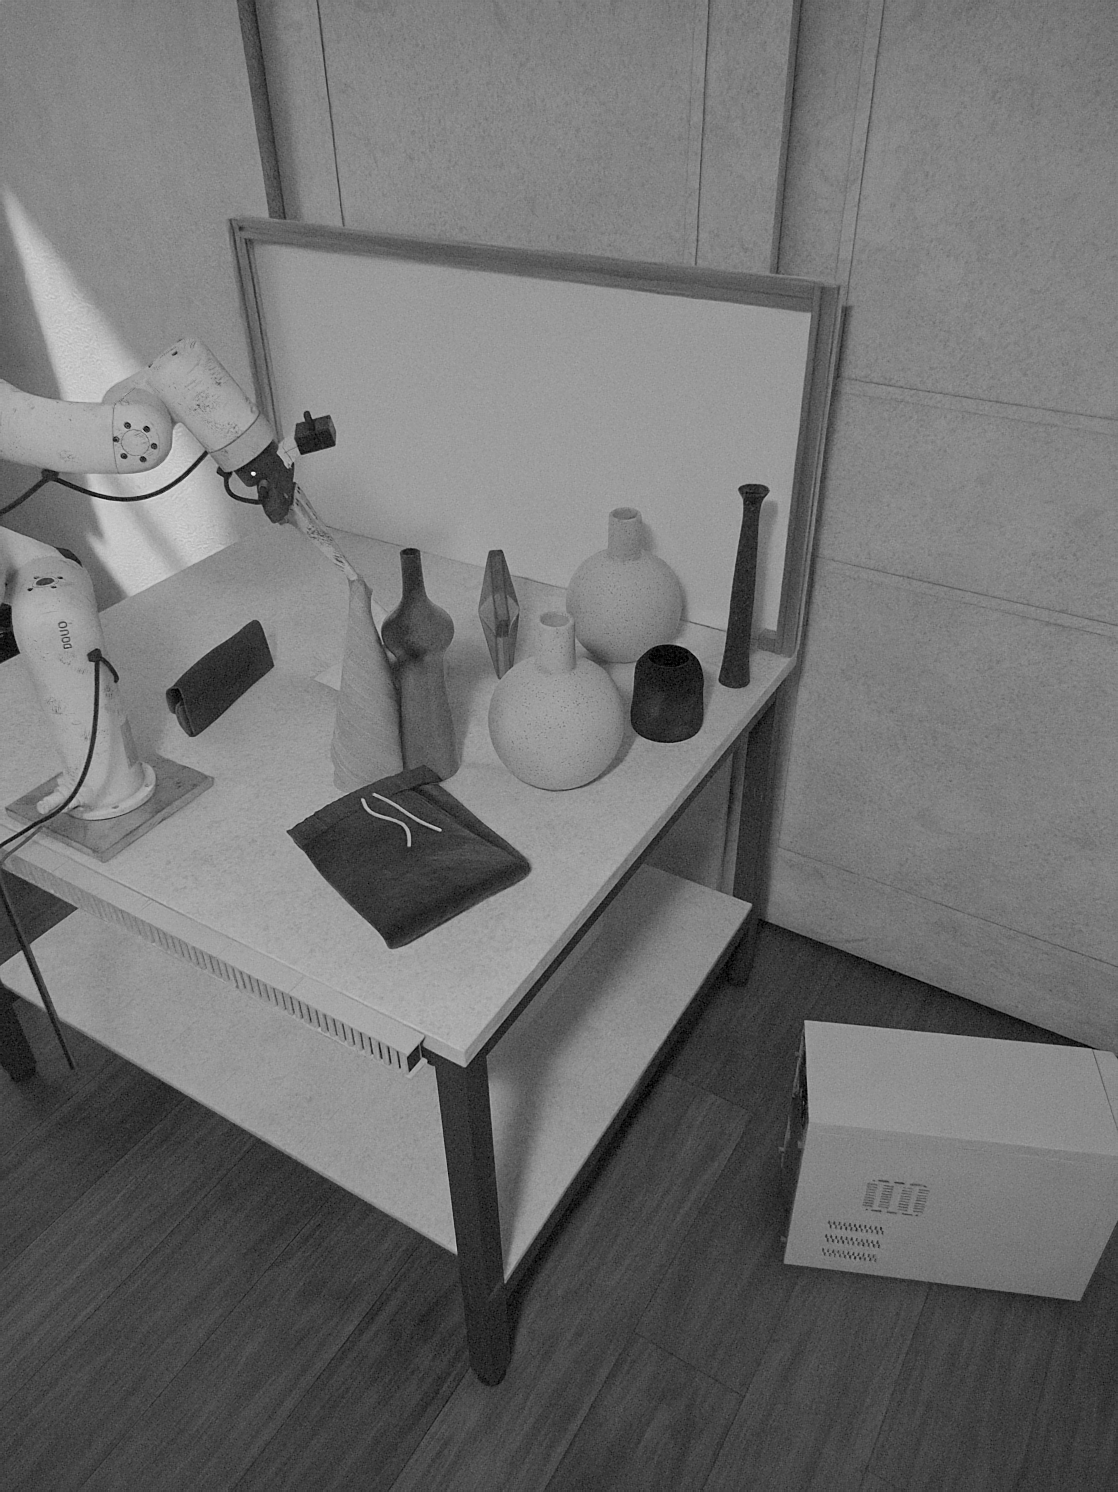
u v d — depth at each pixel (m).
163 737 1.645
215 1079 1.779
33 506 2.927
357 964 1.264
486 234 1.866
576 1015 1.876
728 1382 1.610
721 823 2.246
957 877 2.053
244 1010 1.896
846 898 2.219
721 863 2.329
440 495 2.060
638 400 1.749
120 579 2.881
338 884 1.338
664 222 1.695
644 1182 1.877
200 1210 1.846
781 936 2.345
